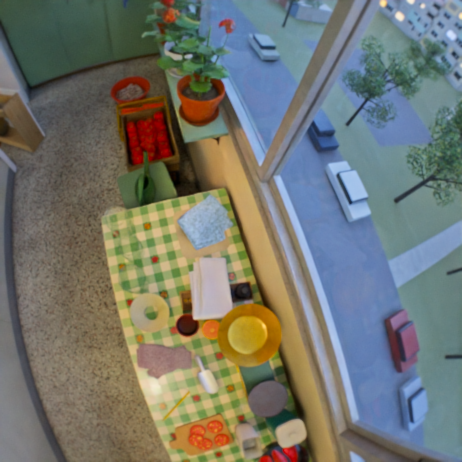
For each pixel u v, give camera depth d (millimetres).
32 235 1660
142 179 1244
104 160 1951
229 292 885
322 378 685
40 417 1145
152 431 1343
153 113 1782
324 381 676
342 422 629
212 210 1049
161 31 1030
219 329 778
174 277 973
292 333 809
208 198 1077
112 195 1863
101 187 1871
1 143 1871
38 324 1459
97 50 2087
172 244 1014
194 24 648
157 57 2467
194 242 987
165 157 1639
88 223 1765
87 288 1614
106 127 2061
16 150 1870
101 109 2125
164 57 686
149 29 2080
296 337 782
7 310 1315
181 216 1030
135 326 890
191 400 822
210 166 1392
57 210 1758
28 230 1666
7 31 1290
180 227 1039
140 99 2097
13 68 1654
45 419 1187
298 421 706
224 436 767
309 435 807
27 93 2052
